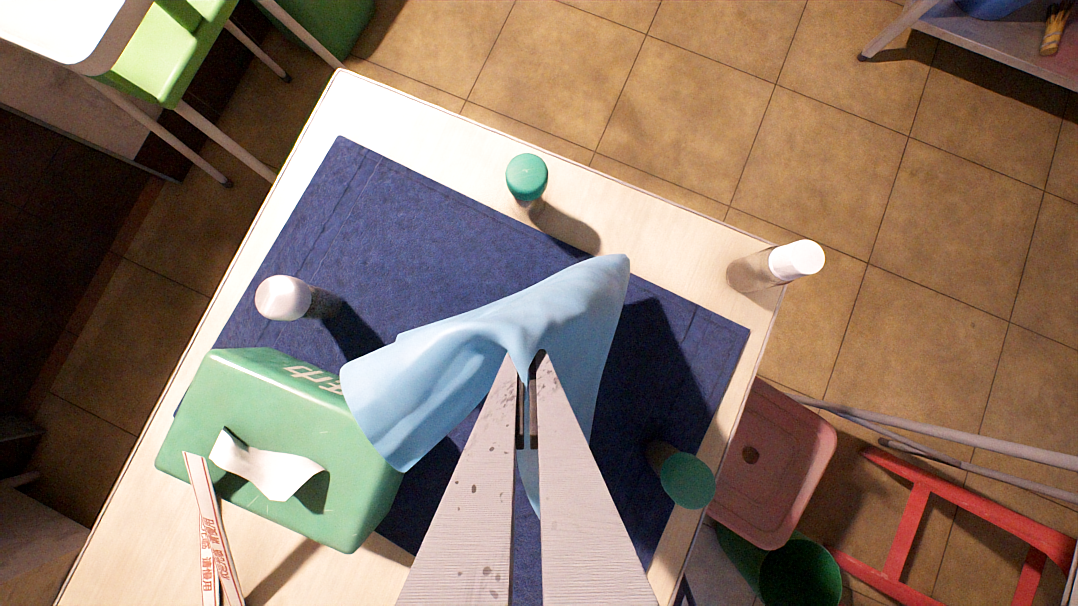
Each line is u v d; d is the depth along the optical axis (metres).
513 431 0.078
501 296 0.373
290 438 0.285
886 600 0.992
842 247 1.111
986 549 1.004
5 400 1.079
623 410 0.358
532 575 0.341
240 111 1.184
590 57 1.194
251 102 1.187
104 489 1.046
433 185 0.388
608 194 0.389
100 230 1.139
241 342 0.370
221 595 0.345
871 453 1.012
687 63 1.189
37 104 0.798
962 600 0.989
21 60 0.751
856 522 1.017
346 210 0.385
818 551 0.846
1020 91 1.167
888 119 1.159
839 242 1.113
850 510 1.021
